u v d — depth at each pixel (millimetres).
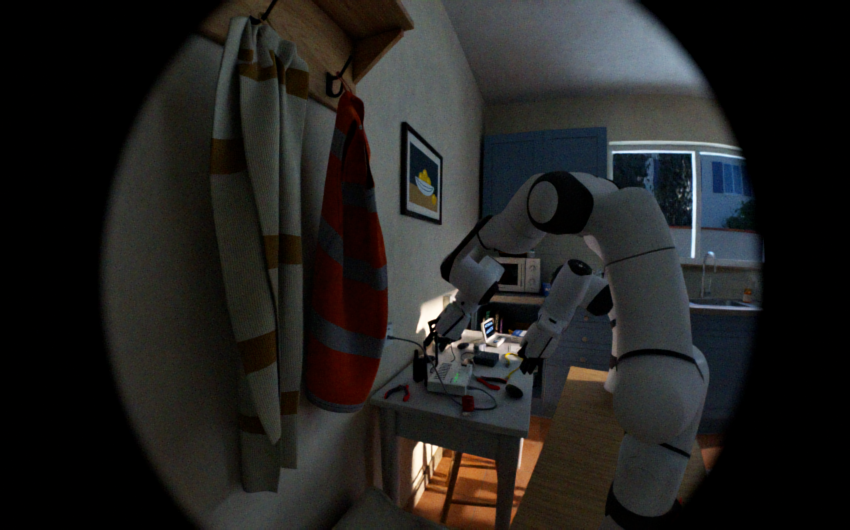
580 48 1787
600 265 2479
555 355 2113
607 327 1966
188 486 418
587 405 1027
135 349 359
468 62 2052
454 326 974
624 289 419
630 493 403
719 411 1695
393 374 1147
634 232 406
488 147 2446
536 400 2195
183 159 416
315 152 701
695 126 2097
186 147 418
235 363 524
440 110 1531
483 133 2636
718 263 2193
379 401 924
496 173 2446
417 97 1248
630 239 409
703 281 2098
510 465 808
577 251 2533
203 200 455
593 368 2015
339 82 734
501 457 816
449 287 1818
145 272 374
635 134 2292
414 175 1229
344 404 690
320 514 749
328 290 635
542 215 492
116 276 332
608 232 440
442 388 968
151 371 381
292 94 510
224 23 420
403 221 1175
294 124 527
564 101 2479
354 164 688
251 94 432
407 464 1310
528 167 2349
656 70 1866
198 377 455
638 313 398
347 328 702
